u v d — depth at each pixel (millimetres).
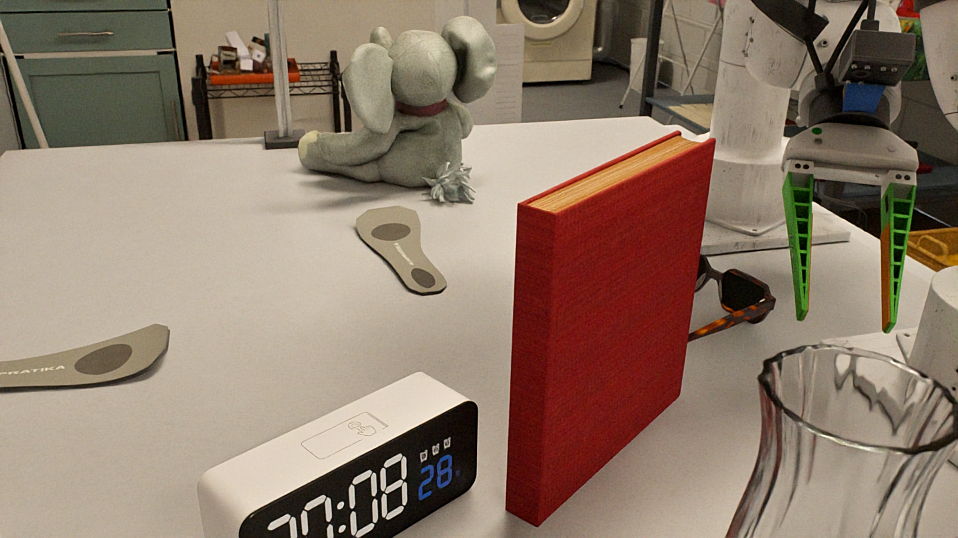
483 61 1033
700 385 670
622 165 518
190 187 1061
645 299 549
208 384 657
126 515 522
